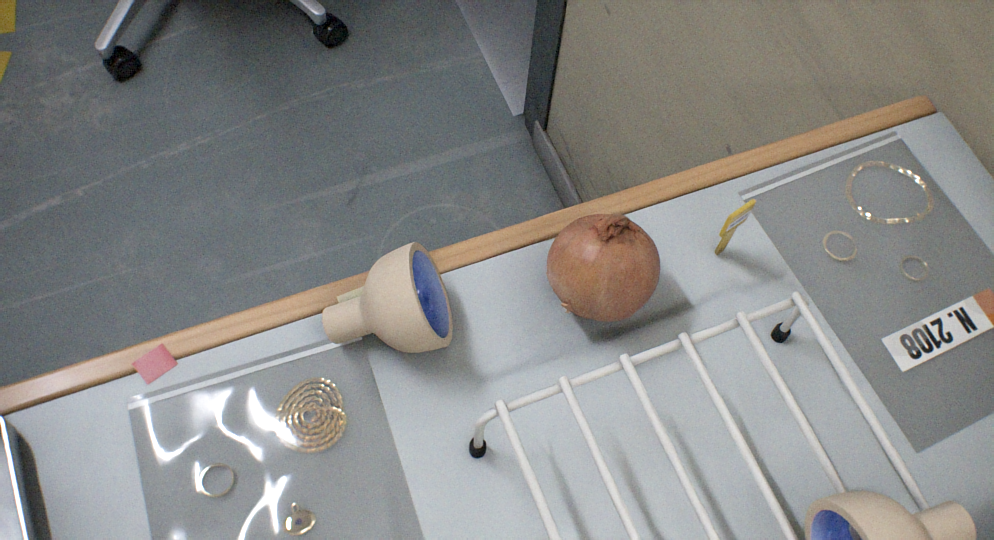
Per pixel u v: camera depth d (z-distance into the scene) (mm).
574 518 551
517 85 1876
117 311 1565
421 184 1741
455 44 1923
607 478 494
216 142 1754
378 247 1665
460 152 1785
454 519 546
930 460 586
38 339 1529
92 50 1844
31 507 526
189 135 1757
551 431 577
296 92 1828
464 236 1690
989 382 616
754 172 691
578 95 1522
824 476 576
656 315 624
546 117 1697
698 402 595
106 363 579
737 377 605
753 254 654
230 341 594
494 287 626
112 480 543
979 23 691
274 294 1602
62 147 1723
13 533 519
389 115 1817
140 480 544
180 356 586
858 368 615
